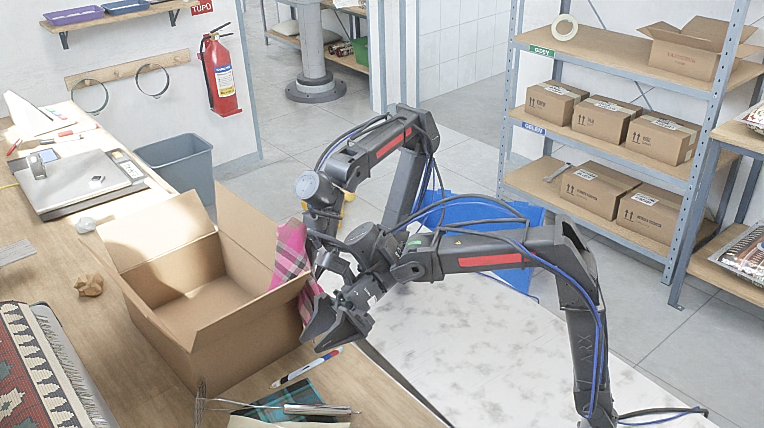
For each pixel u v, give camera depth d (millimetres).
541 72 3370
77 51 2976
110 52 3075
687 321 2542
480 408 1210
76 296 1439
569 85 3261
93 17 2803
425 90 4625
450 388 1255
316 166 1319
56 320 1274
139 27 3118
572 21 2798
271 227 1226
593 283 930
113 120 3216
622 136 2759
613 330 2512
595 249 2987
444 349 1349
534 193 3180
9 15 2739
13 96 2231
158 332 1194
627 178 2998
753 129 2148
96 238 1644
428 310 1459
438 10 4392
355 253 1002
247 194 3547
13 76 2842
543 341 1360
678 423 1165
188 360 1096
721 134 2193
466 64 4806
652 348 2420
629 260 2904
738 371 2306
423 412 1123
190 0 3076
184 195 1407
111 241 1303
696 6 2626
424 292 1515
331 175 1293
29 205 1804
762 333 2470
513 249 952
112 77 3110
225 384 1173
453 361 1318
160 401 1165
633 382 1253
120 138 3277
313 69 4702
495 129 4189
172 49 3270
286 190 3572
